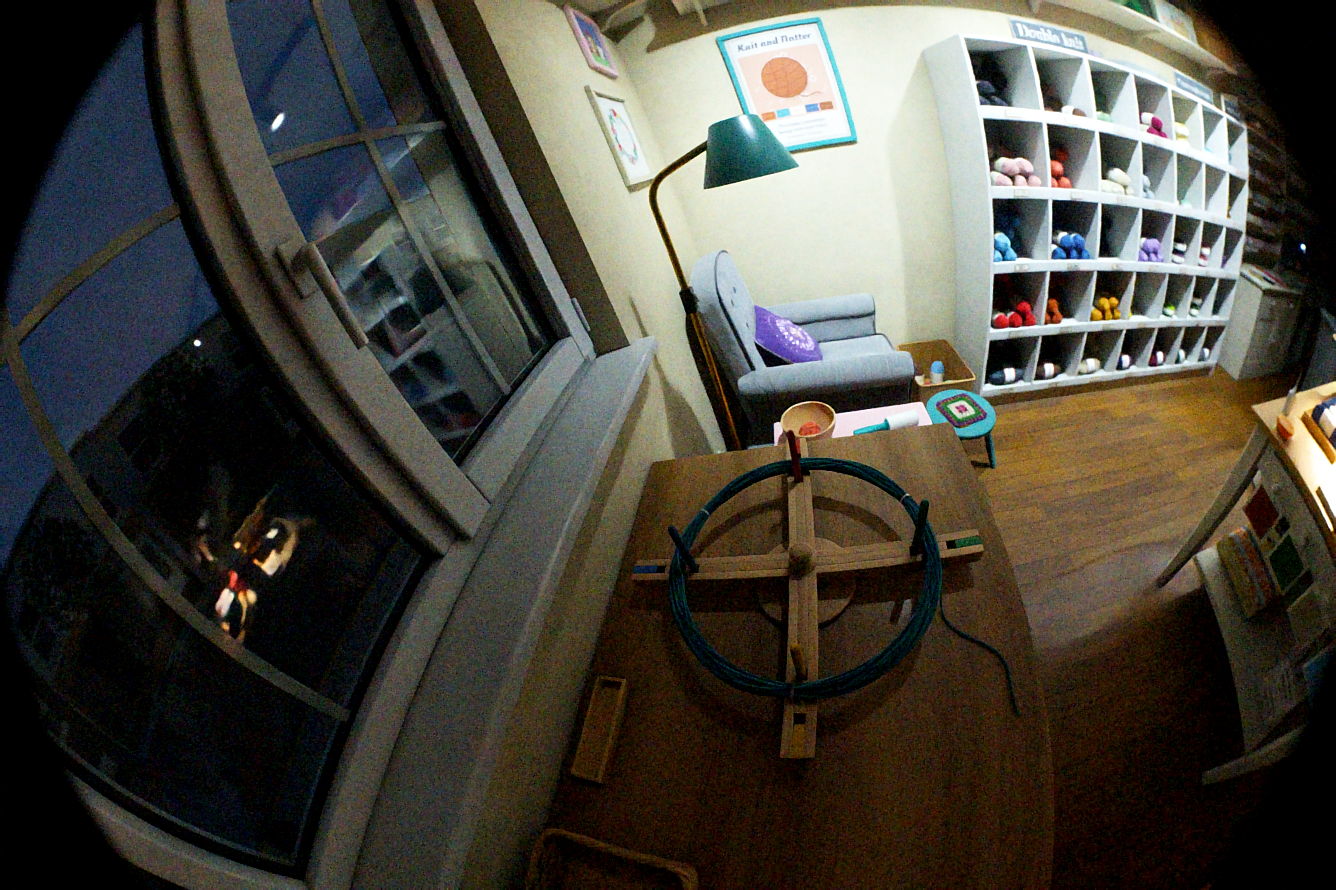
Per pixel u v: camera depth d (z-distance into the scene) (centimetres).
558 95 63.8
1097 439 111.3
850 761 33.4
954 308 157.9
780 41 94.6
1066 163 80.0
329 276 25.6
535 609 40.5
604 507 68.2
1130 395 113.1
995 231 107.5
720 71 109.4
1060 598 82.4
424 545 43.6
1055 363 131.4
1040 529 102.7
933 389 149.3
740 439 187.8
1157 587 59.1
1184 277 66.7
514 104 51.6
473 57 43.5
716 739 41.3
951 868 17.8
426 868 17.3
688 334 133.5
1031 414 139.2
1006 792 21.5
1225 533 43.2
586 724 45.7
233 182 14.9
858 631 45.8
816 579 48.3
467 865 23.1
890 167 122.7
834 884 22.1
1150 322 88.9
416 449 40.4
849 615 48.0
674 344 117.3
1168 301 85.2
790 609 46.4
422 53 35.7
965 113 80.3
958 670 35.8
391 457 37.8
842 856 24.6
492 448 52.8
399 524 41.1
